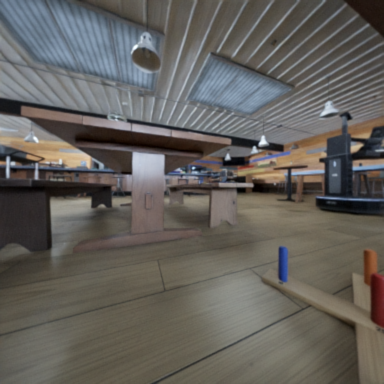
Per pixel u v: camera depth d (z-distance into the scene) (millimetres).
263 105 3402
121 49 2031
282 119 4125
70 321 307
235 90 2879
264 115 3905
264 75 2482
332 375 222
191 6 1561
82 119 480
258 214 1518
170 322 307
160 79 2630
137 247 681
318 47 1995
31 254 605
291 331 289
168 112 3801
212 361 239
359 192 3232
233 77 2537
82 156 6432
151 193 742
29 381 213
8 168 1557
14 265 521
